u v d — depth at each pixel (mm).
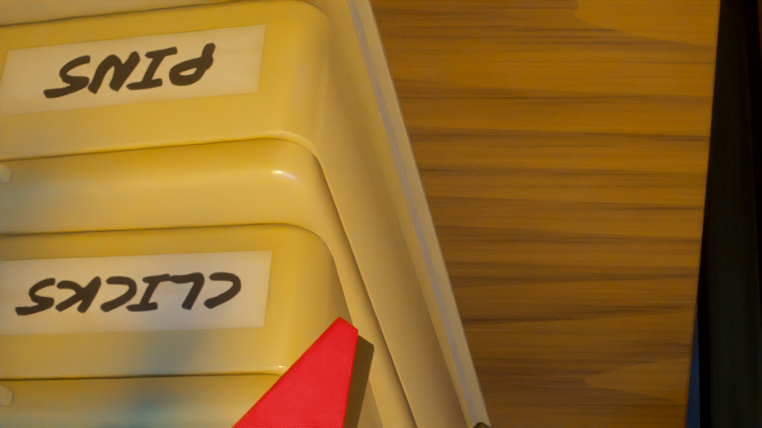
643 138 402
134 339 330
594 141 404
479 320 452
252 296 331
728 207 748
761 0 508
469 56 387
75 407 324
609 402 475
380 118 380
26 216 345
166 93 346
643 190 414
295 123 339
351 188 361
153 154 339
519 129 402
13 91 353
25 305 336
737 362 711
